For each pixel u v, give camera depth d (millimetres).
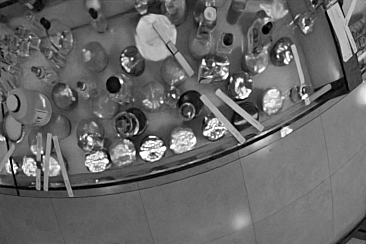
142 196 1211
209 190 1202
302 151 1217
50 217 1143
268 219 1078
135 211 1176
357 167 1078
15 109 459
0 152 728
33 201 1180
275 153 1240
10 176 526
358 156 1110
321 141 1218
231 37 525
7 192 1187
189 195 1199
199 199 1185
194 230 1108
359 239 610
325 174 1125
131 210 1179
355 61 572
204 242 1069
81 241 1085
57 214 1156
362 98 1265
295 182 1147
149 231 1121
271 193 1146
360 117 1218
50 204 1181
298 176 1159
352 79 555
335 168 1124
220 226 1104
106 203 1197
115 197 1212
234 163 1249
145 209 1179
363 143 1138
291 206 1086
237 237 1058
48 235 1085
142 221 1149
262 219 1085
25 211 1144
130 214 1168
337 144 1186
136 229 1128
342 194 1027
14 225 1084
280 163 1212
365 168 1053
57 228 1114
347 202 984
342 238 843
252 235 1049
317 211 1026
